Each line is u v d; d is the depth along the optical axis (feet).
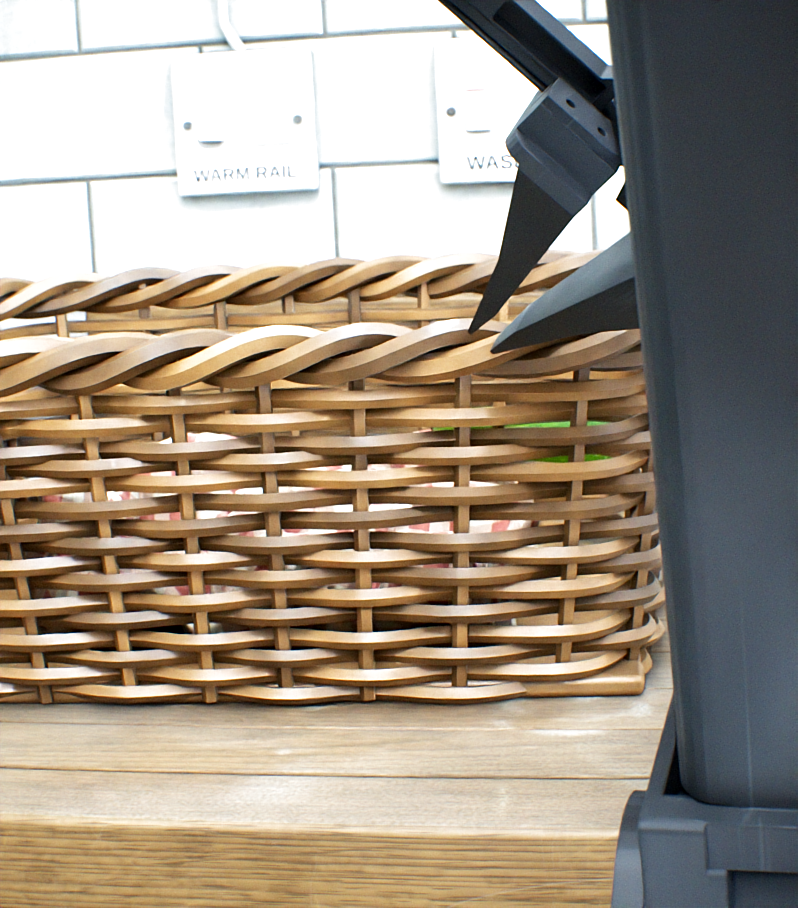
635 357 2.140
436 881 1.909
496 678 2.268
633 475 2.213
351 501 2.216
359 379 2.161
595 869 1.877
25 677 2.311
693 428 0.943
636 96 0.869
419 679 2.272
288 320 2.957
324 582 2.243
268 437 2.193
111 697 2.306
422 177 3.816
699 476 0.956
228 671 2.287
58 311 2.980
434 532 2.381
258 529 2.238
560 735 2.142
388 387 2.956
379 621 2.410
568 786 1.986
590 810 1.916
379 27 3.775
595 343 2.108
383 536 2.224
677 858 1.059
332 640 2.256
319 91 3.821
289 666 2.270
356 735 2.181
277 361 2.135
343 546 2.233
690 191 0.882
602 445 2.186
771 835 1.037
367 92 3.804
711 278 0.901
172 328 2.986
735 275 0.897
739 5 0.831
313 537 2.225
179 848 1.953
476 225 3.816
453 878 1.905
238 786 2.037
